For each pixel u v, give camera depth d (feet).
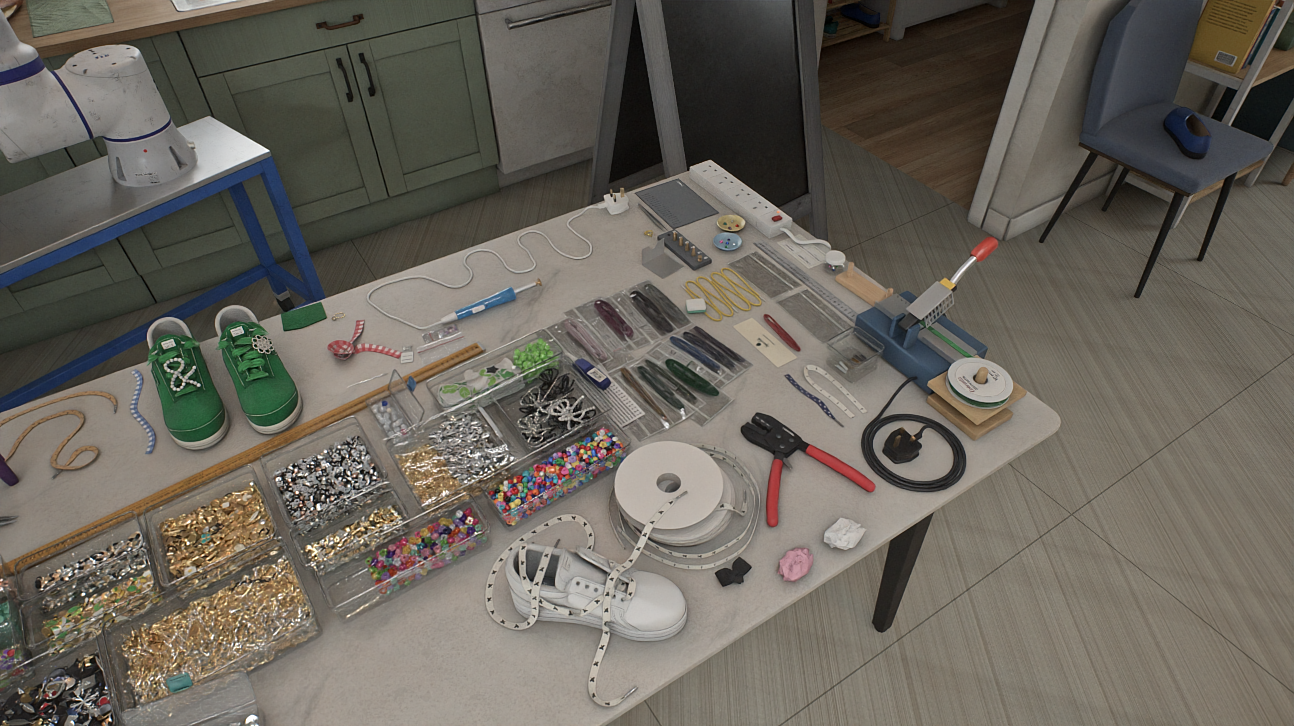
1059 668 5.821
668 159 7.515
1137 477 7.080
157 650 3.340
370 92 8.739
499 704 3.188
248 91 8.086
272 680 3.267
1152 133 8.518
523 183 10.769
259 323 4.899
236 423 4.300
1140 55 8.496
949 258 9.460
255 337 4.380
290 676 3.279
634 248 5.437
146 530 3.805
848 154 11.260
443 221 10.119
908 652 5.919
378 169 9.326
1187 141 8.118
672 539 3.624
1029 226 9.820
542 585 3.263
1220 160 8.097
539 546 3.380
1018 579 6.352
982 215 9.784
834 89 12.769
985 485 7.030
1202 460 7.213
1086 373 8.036
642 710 5.625
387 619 3.460
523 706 3.181
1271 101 10.158
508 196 10.535
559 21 9.445
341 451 4.077
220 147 6.874
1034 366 8.115
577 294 5.079
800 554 3.558
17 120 5.651
